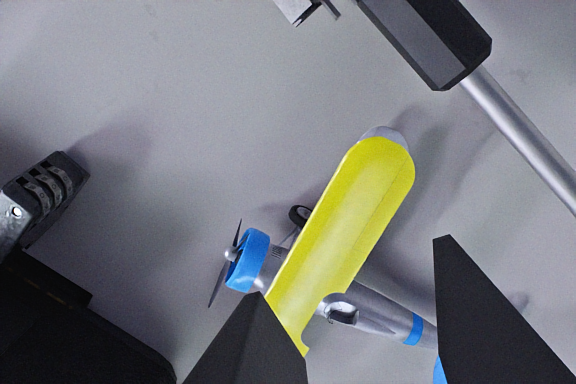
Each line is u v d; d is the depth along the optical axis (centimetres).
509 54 23.7
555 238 25.5
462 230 26.2
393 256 27.3
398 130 25.5
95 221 30.0
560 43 23.2
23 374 26.5
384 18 21.0
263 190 27.6
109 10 26.5
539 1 22.9
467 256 6.3
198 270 29.6
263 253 25.2
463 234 26.3
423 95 24.8
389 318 26.1
